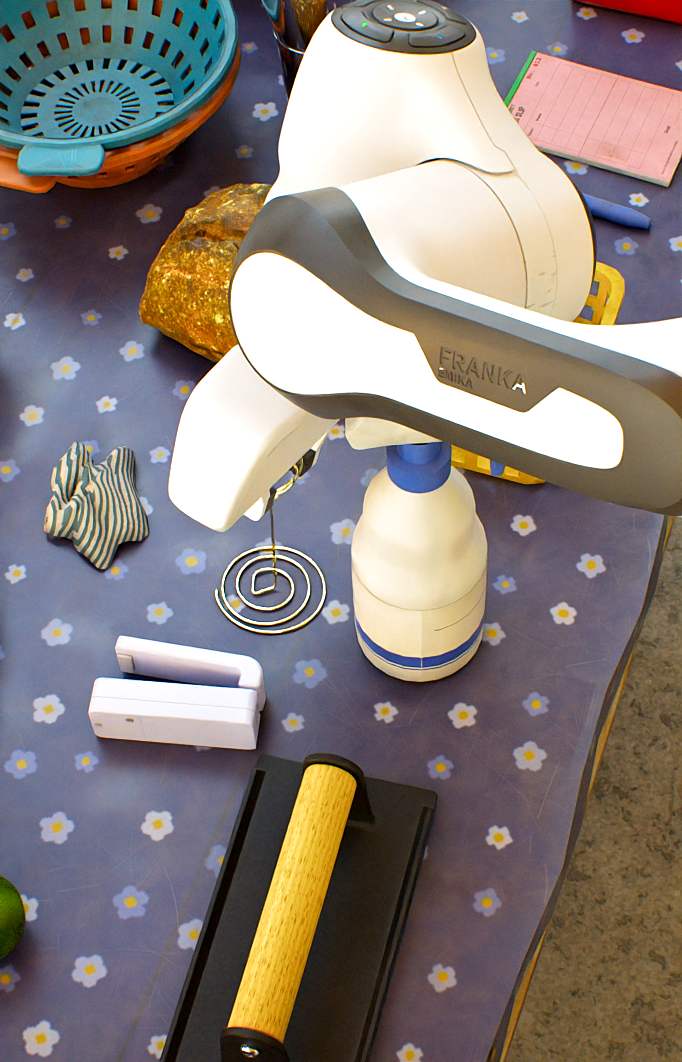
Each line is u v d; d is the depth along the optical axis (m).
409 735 1.105
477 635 1.113
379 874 1.044
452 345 0.727
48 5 1.410
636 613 1.148
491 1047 0.997
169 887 1.055
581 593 1.156
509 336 0.709
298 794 1.009
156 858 1.066
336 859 1.051
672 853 1.868
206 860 1.064
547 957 1.810
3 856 1.070
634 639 1.205
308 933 0.961
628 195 1.349
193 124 1.297
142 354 1.281
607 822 1.891
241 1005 0.935
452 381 0.732
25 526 1.203
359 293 0.753
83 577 1.178
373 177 0.858
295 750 1.102
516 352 0.707
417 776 1.089
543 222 0.818
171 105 1.386
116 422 1.248
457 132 0.823
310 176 0.870
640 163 1.360
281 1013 0.934
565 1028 1.768
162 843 1.071
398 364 0.749
